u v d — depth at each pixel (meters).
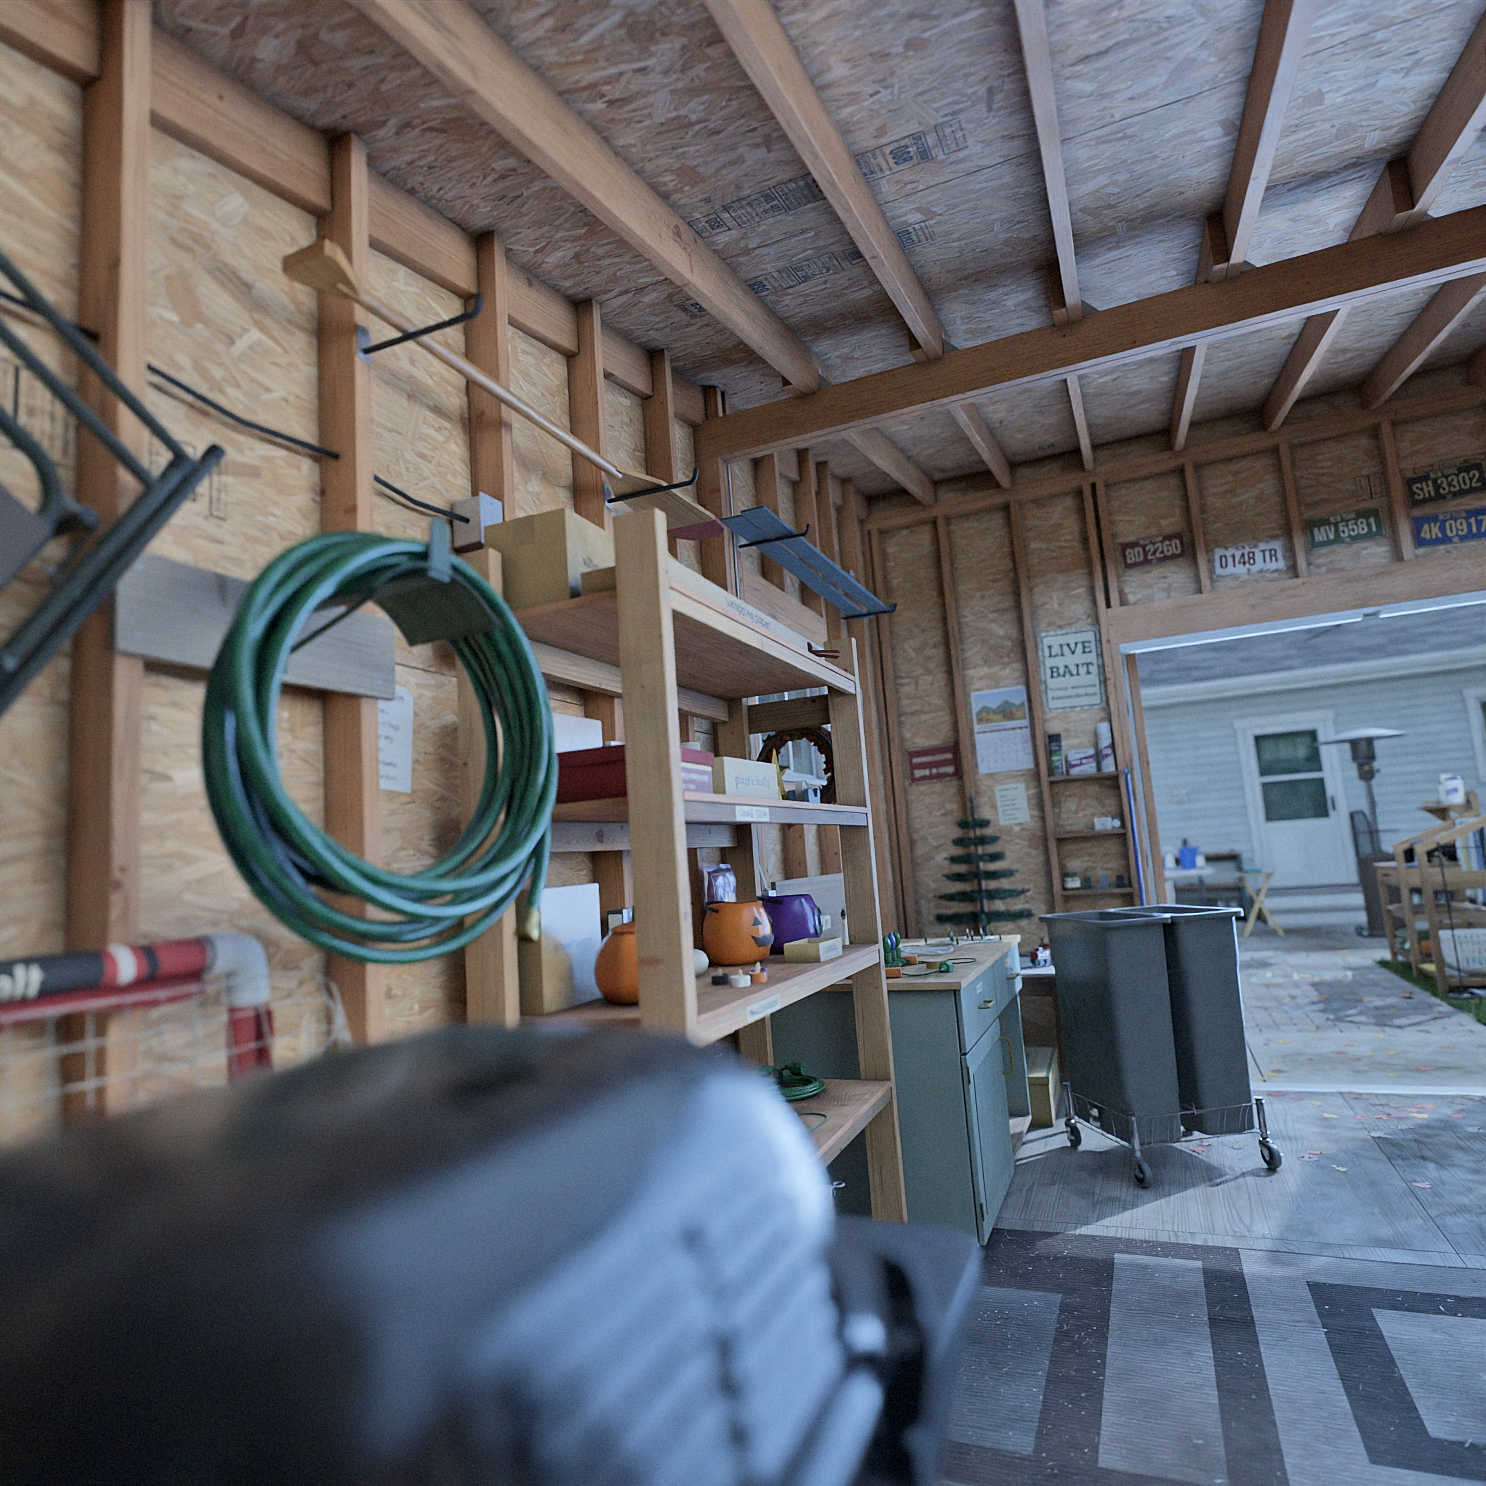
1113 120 1.977
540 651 1.971
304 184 1.637
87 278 1.277
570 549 1.781
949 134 1.947
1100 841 4.602
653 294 2.476
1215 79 1.884
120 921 1.149
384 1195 0.330
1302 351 3.468
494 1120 0.406
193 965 1.128
